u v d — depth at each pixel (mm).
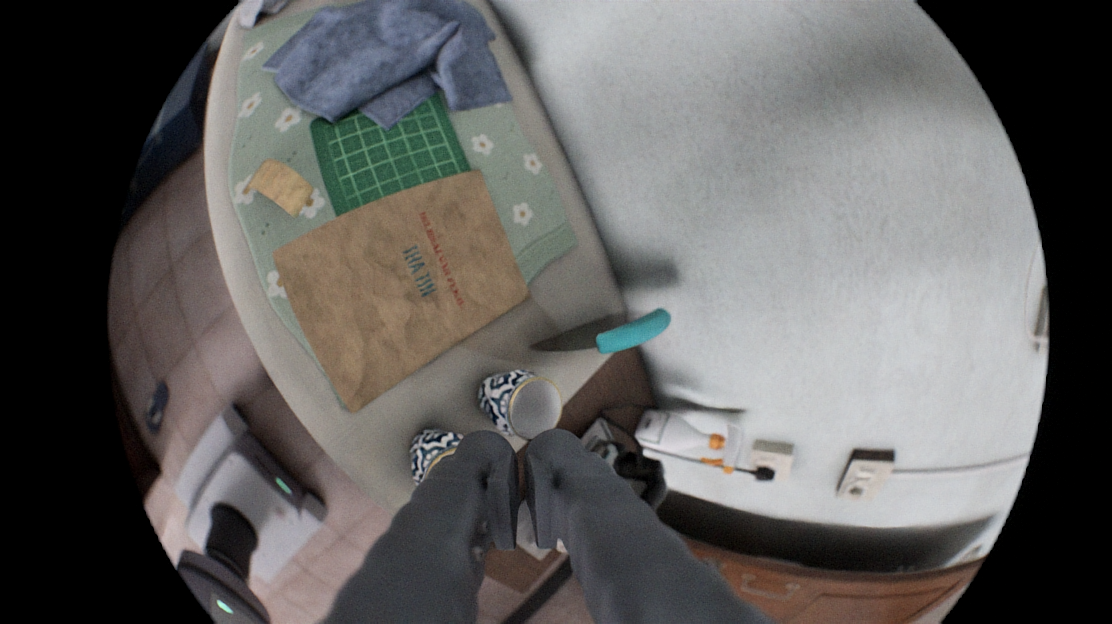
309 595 448
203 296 371
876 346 279
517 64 360
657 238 447
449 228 307
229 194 117
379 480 247
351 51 158
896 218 189
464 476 104
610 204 465
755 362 447
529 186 390
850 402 344
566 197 443
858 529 408
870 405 315
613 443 468
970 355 135
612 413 542
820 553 551
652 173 388
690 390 583
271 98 117
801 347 374
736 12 165
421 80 251
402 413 274
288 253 182
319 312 211
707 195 357
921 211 154
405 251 272
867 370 302
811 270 311
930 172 118
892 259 216
